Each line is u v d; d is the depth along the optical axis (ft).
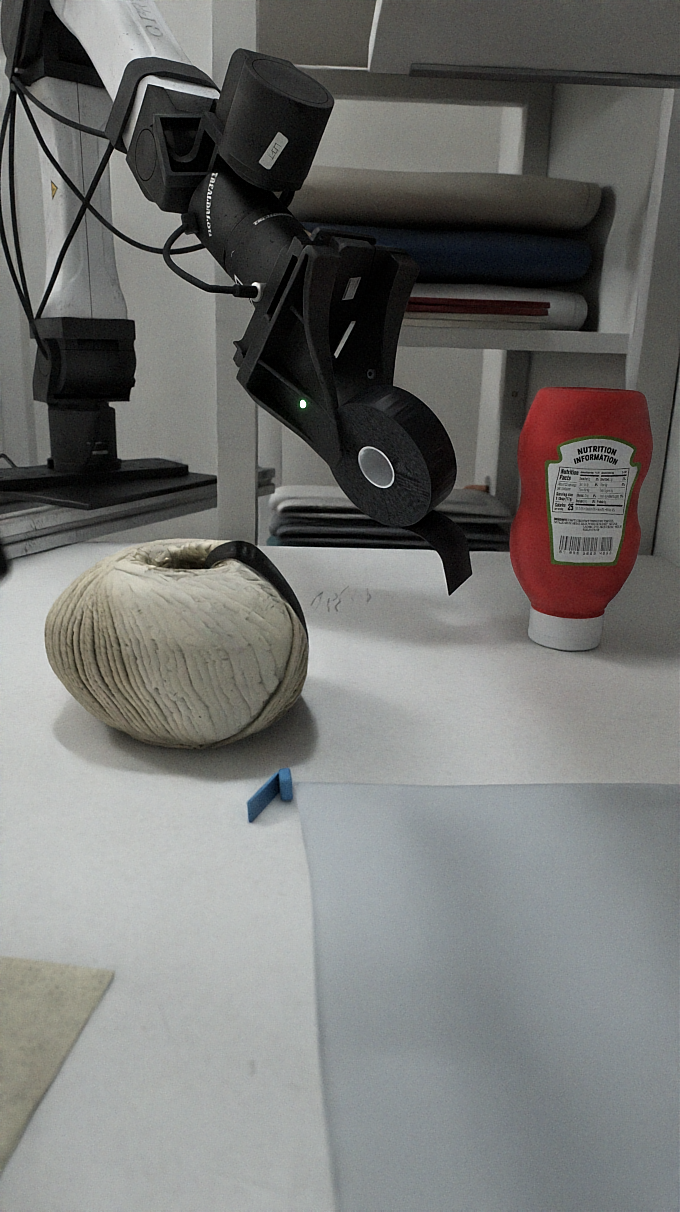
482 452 5.395
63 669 1.245
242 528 2.580
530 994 0.785
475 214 3.108
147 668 1.176
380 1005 0.712
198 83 2.026
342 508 3.971
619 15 1.744
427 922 0.817
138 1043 0.749
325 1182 0.631
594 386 3.241
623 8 1.707
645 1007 0.802
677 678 1.618
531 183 3.044
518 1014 0.748
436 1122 0.599
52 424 2.709
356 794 1.109
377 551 2.504
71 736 1.307
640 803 1.157
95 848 1.027
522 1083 0.661
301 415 1.766
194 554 1.347
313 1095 0.703
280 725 1.367
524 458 1.664
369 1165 0.584
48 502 2.488
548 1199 0.563
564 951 0.864
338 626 1.844
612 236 3.078
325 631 1.810
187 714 1.203
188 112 1.938
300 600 2.016
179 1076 0.717
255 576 1.243
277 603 1.234
